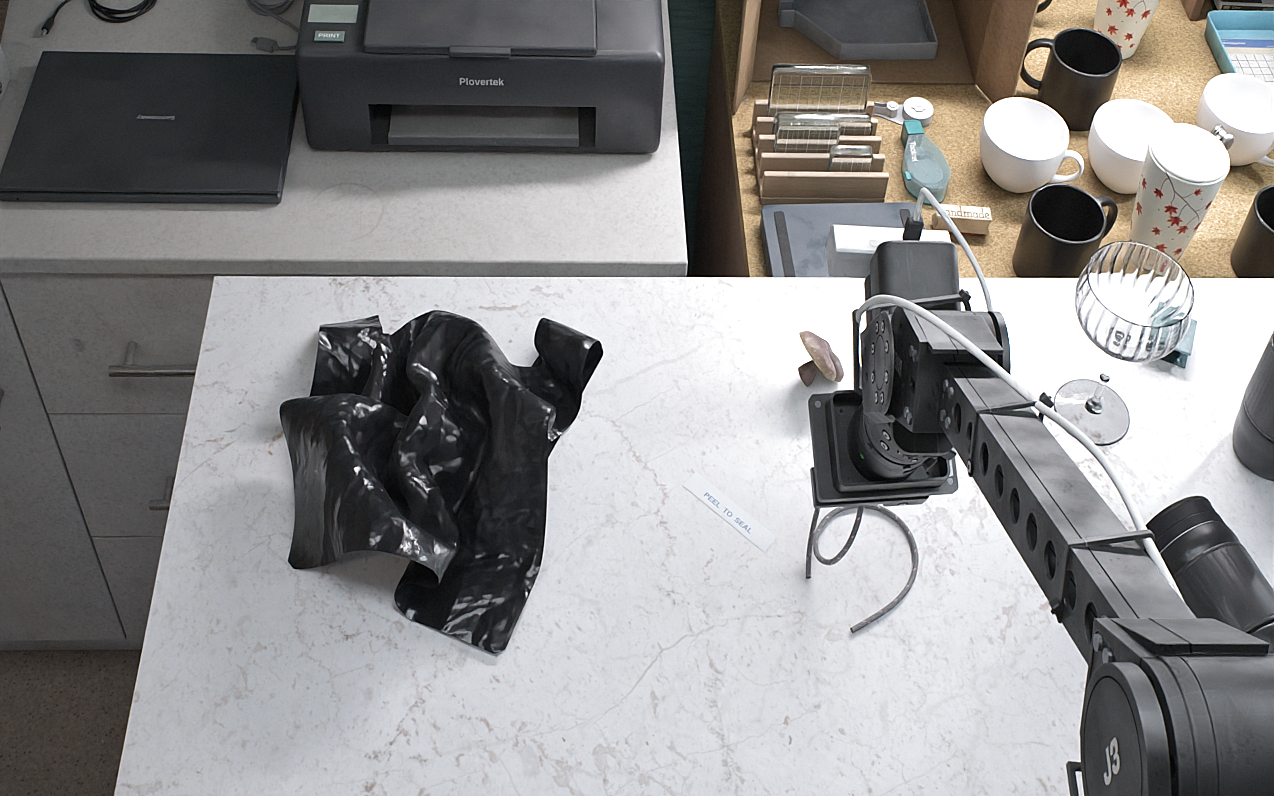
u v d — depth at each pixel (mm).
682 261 1609
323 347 1282
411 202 1647
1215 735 475
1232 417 1343
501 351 1266
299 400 1229
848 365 1361
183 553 1202
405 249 1601
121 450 1806
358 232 1614
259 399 1306
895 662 1168
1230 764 473
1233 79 1752
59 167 1626
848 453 1033
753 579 1211
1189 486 1291
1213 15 1892
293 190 1651
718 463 1284
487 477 1191
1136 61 1866
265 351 1341
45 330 1660
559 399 1317
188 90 1717
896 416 880
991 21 1751
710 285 1417
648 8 1665
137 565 1968
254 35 1820
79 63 1738
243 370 1326
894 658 1170
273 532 1219
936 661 1170
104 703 2106
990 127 1711
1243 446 1294
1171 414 1342
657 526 1239
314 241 1603
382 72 1610
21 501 1867
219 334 1351
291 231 1611
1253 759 473
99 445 1798
